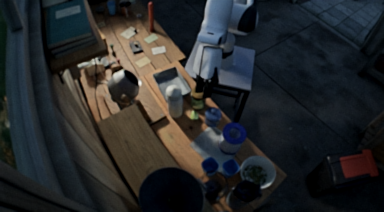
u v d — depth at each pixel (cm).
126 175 46.7
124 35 138.4
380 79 278.7
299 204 147.4
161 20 278.6
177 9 306.8
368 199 158.2
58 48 41.7
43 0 52.3
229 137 85.9
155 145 56.8
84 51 47.1
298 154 185.4
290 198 150.5
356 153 144.1
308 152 189.2
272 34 321.1
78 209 15.6
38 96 29.2
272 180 81.6
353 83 283.0
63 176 21.8
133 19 154.0
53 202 11.5
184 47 253.3
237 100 193.2
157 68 127.1
